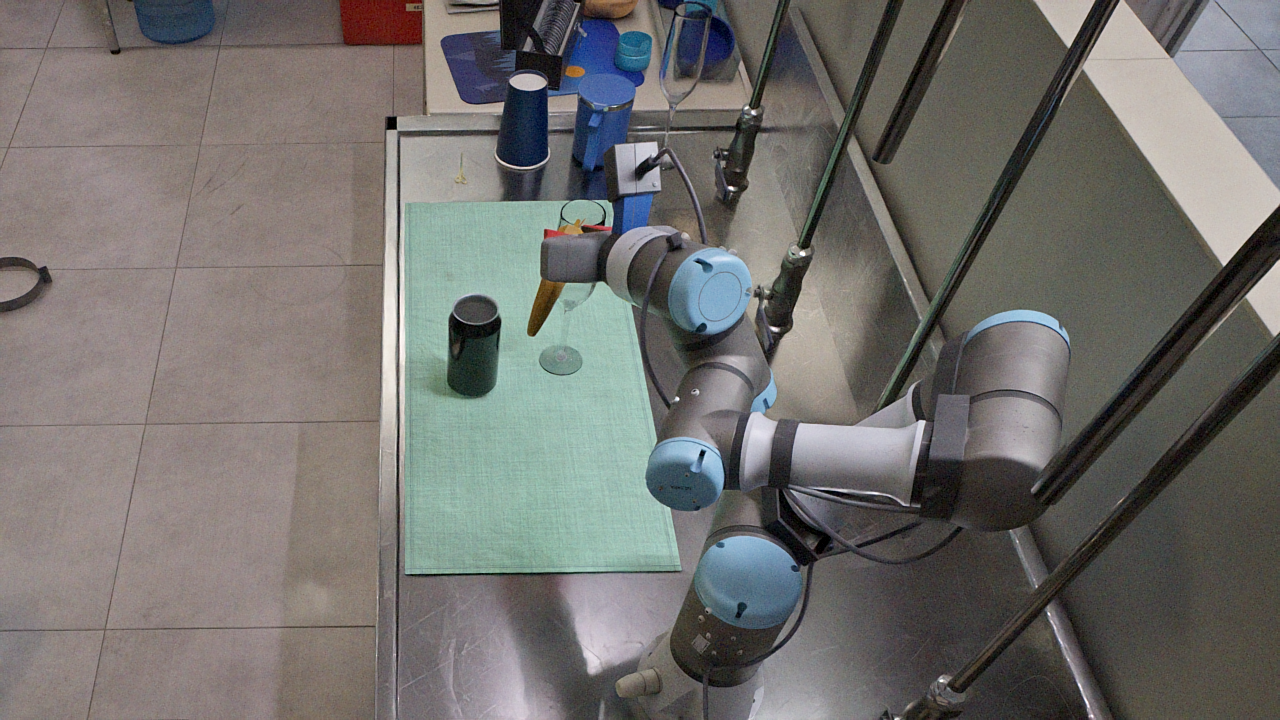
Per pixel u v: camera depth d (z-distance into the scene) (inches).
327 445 89.71
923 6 43.19
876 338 45.69
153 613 79.84
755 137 55.02
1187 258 28.57
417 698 39.40
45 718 74.71
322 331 98.14
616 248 32.77
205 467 88.43
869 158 48.50
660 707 37.77
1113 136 31.54
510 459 46.16
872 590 41.99
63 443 90.24
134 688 76.04
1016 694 35.26
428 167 59.01
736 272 28.91
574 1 67.41
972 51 39.44
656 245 30.97
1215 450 27.65
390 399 48.04
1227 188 29.10
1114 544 31.71
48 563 82.74
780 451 28.45
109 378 94.83
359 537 83.86
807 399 48.17
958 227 40.61
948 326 41.47
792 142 55.58
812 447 28.12
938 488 26.39
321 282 102.28
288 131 117.56
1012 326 27.97
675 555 42.98
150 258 104.75
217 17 132.69
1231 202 28.73
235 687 75.98
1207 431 22.98
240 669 76.86
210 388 93.91
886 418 30.82
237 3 134.71
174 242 106.19
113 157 115.03
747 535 33.99
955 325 40.93
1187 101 31.65
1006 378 26.80
